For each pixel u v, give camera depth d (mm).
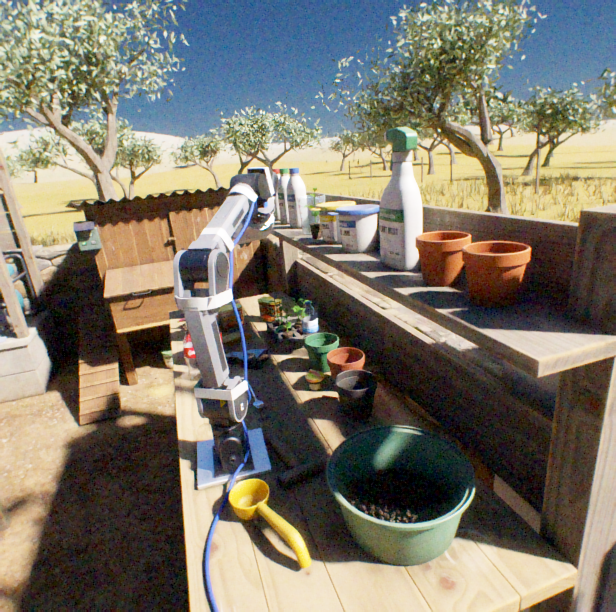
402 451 783
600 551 617
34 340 3118
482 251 648
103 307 3345
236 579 639
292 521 732
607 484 571
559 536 634
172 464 2234
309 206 1210
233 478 814
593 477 557
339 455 733
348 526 677
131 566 1675
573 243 575
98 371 2870
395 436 781
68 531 1870
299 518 737
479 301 613
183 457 923
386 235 841
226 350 1440
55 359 3500
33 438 2583
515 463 771
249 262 3102
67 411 2854
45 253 3499
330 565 647
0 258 2781
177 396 1175
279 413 1050
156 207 2812
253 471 845
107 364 2917
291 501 775
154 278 2730
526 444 735
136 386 3100
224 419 841
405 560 625
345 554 662
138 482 2126
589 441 551
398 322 1117
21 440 2575
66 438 2550
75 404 2933
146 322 2720
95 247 2736
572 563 619
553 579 595
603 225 479
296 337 1390
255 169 1009
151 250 2882
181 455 930
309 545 684
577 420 563
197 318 747
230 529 728
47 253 3504
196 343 775
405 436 777
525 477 753
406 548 609
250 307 1851
